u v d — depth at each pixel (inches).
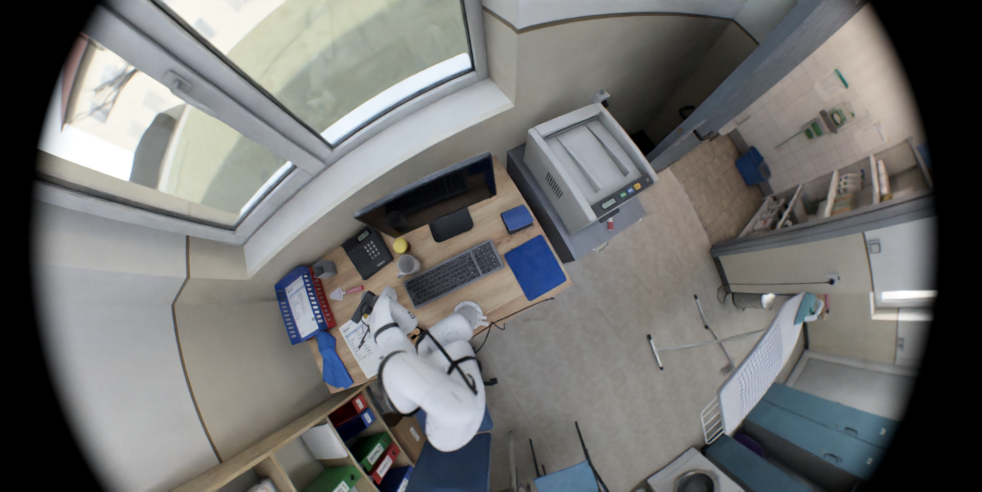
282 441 19.26
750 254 40.49
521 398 56.84
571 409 54.58
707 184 61.22
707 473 29.37
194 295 19.96
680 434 46.69
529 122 33.96
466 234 36.91
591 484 34.24
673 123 50.48
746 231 51.32
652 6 15.15
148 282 10.49
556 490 35.00
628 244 61.35
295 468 22.29
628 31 19.42
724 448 34.50
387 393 12.92
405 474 35.99
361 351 35.12
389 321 19.39
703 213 59.81
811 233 19.56
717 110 19.08
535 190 37.90
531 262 35.04
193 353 17.42
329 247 37.76
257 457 13.90
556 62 22.57
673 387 51.26
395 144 29.17
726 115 24.50
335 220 31.54
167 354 12.46
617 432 50.96
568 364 57.36
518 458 52.79
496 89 29.31
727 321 52.08
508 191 37.48
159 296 13.27
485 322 33.04
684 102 42.55
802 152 30.94
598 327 58.32
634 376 54.13
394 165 28.46
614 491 45.24
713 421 44.97
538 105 30.36
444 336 22.54
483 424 40.48
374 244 36.05
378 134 29.89
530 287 34.41
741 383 21.20
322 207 28.80
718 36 21.61
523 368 58.48
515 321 61.06
